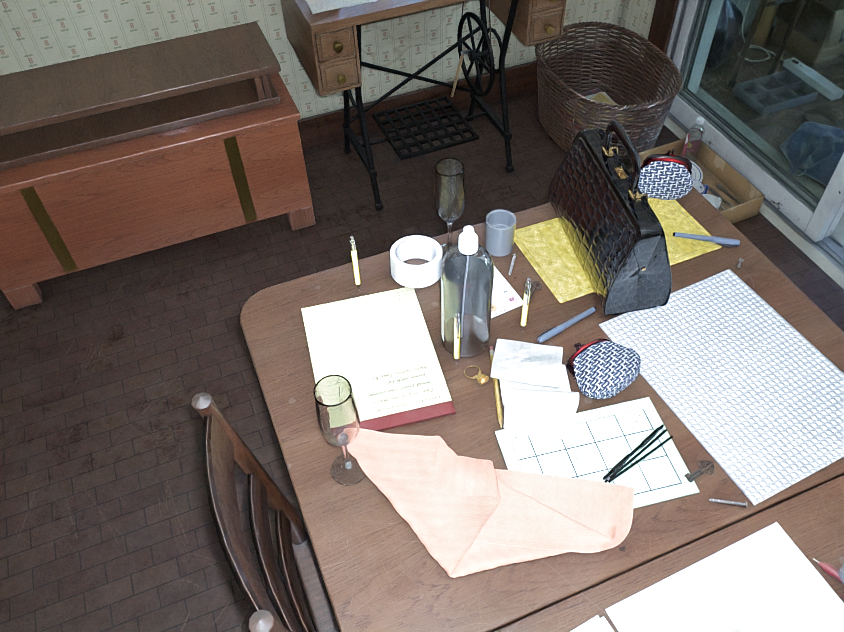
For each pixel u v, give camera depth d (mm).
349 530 1090
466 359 1295
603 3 3040
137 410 2153
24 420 2139
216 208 2448
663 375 1263
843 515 1089
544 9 2378
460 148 2948
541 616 1003
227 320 2375
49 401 2181
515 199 2736
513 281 1416
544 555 1053
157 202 2344
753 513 1098
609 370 1216
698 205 1549
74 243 2331
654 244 1240
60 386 2216
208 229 2496
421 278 1384
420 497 1117
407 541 1077
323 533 1088
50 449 2073
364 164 2665
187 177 2322
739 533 1074
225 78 2213
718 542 1066
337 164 2898
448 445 1182
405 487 1129
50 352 2304
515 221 1422
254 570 963
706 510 1099
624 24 3118
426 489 1127
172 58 2285
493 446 1179
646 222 1227
